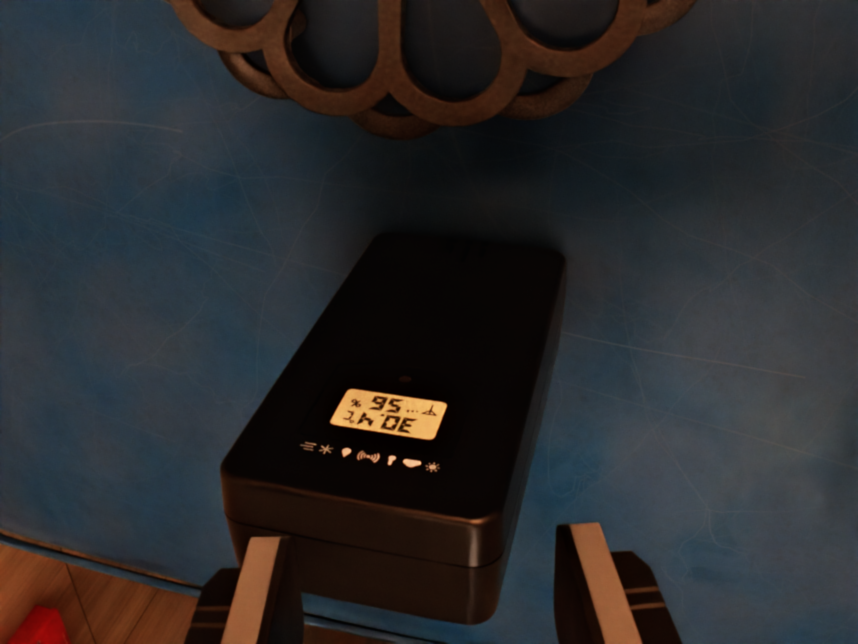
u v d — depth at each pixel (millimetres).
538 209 263
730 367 273
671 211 252
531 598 351
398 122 245
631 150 246
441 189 268
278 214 289
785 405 275
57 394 366
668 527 313
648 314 271
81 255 322
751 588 321
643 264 263
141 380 347
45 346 353
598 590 124
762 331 264
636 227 257
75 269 326
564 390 293
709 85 232
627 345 278
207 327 322
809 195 239
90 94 284
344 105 242
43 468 398
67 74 283
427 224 275
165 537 398
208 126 279
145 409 355
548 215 263
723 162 241
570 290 273
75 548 430
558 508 321
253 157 280
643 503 310
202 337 325
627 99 240
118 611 1027
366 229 282
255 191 287
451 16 241
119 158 295
